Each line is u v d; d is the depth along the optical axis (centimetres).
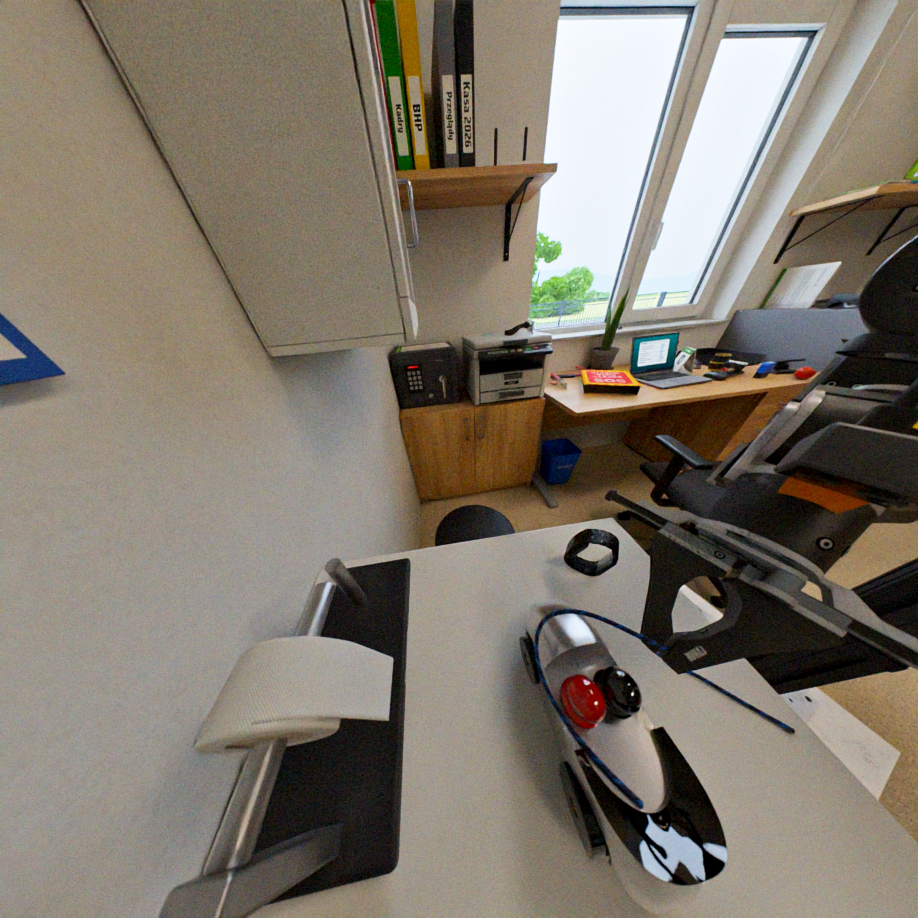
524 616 25.5
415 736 18.9
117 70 16.7
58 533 11.4
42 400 11.5
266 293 24.6
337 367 49.3
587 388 119.8
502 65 87.1
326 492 37.6
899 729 67.6
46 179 12.6
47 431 11.5
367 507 55.7
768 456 16.2
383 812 15.4
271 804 16.0
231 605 19.5
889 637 11.6
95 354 13.5
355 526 47.1
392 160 44.0
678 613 24.6
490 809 15.9
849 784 15.6
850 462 9.9
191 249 20.4
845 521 12.6
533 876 13.9
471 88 73.1
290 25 16.3
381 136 19.8
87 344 13.3
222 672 18.0
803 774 16.1
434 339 139.4
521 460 149.0
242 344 24.6
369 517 56.1
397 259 24.6
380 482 70.1
